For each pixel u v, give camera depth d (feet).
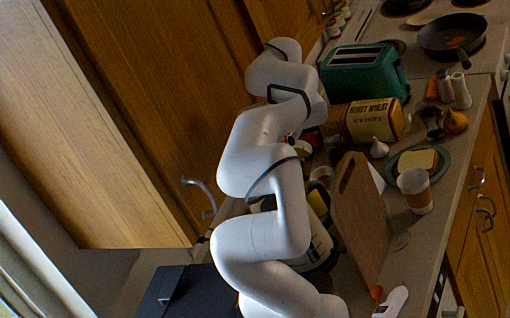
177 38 4.471
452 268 7.055
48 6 3.507
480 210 7.861
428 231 6.627
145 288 5.811
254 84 4.553
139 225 4.729
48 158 4.386
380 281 6.341
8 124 4.210
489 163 8.412
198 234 4.819
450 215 6.744
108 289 5.395
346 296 6.310
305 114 4.512
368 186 6.182
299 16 6.001
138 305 5.728
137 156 4.244
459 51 8.028
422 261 6.392
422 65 8.550
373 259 6.311
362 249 6.095
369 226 6.219
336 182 5.622
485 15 9.047
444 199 6.869
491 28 8.796
